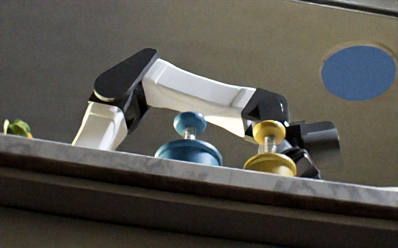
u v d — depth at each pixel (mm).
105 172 1135
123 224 1180
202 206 1150
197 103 1618
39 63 4704
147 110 1694
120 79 1636
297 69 4686
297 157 1431
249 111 1573
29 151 1127
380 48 4534
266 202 1167
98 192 1137
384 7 3174
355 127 4964
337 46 4552
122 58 4665
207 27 4513
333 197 1166
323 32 4516
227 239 1192
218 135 5030
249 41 4567
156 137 5054
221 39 4563
